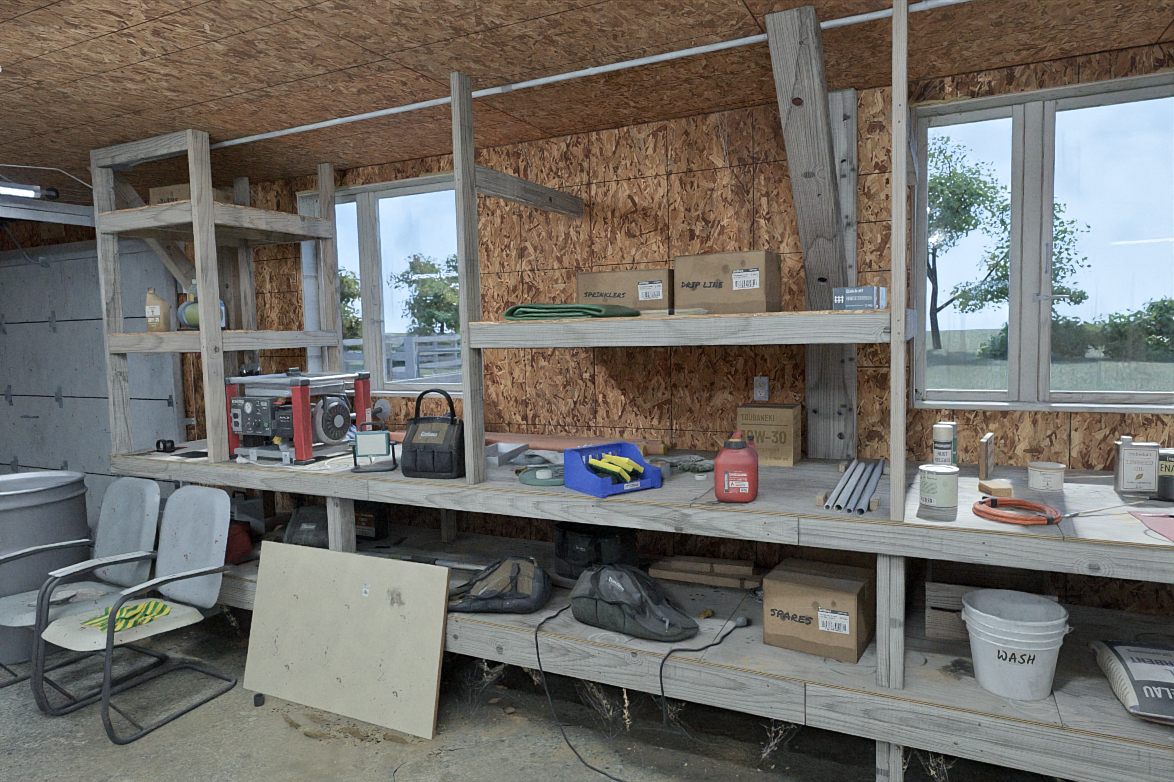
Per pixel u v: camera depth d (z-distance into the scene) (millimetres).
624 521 2582
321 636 3208
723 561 3308
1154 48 2661
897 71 2097
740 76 2894
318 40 2423
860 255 3151
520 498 2763
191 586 3341
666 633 2637
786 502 2458
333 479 3174
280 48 2482
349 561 3204
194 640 3912
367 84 2870
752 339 2345
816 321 2255
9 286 5913
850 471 2843
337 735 2952
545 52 2585
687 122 3435
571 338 2628
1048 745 2072
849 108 3067
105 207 3775
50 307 5689
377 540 4044
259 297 4756
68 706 3232
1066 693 2227
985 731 2140
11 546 3657
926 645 2578
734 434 2556
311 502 4700
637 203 3575
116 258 3828
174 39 2383
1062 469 2491
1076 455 2866
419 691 2949
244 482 3422
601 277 3104
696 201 3446
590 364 3755
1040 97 2873
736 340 2368
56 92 2865
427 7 2199
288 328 4665
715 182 3400
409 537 4101
